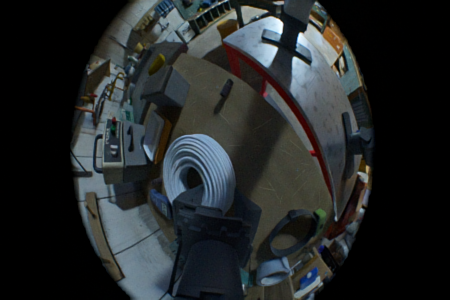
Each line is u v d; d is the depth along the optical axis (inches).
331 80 3.73
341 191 3.13
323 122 4.98
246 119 7.33
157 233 9.64
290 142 6.16
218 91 8.17
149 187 11.34
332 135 4.44
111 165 4.22
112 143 4.99
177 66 10.48
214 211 3.39
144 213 10.09
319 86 4.89
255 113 7.12
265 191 6.64
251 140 7.17
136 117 13.45
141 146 9.91
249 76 40.98
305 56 4.92
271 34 6.24
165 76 5.81
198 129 8.62
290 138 6.16
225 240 2.69
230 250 2.43
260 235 6.43
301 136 32.53
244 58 8.97
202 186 5.87
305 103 5.78
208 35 51.57
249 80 40.96
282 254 4.73
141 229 7.61
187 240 2.67
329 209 3.74
